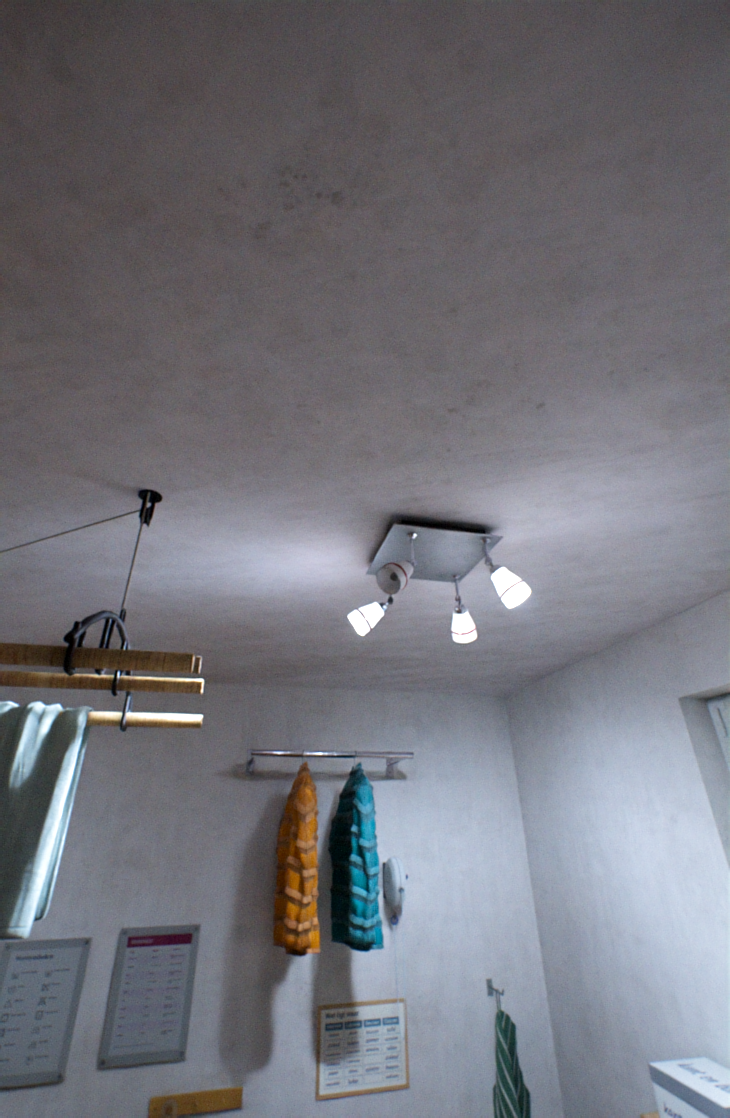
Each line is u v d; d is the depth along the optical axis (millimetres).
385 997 1881
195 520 1074
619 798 1748
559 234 566
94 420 810
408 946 1972
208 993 1770
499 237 568
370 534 1137
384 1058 1795
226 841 1991
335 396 773
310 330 670
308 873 1577
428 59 436
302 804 1678
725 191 531
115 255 579
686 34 424
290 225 554
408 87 452
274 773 2144
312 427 832
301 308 642
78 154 493
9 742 900
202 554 1206
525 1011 1963
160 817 1976
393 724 2359
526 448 886
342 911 1809
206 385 750
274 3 405
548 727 2181
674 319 664
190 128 476
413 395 774
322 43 426
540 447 885
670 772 1560
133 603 1457
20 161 497
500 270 602
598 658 1925
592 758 1898
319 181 516
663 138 489
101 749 2036
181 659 651
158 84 448
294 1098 1698
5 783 870
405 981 1918
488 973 1992
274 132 480
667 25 420
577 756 1981
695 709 1558
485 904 2102
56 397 766
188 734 2136
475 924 2060
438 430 843
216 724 2180
